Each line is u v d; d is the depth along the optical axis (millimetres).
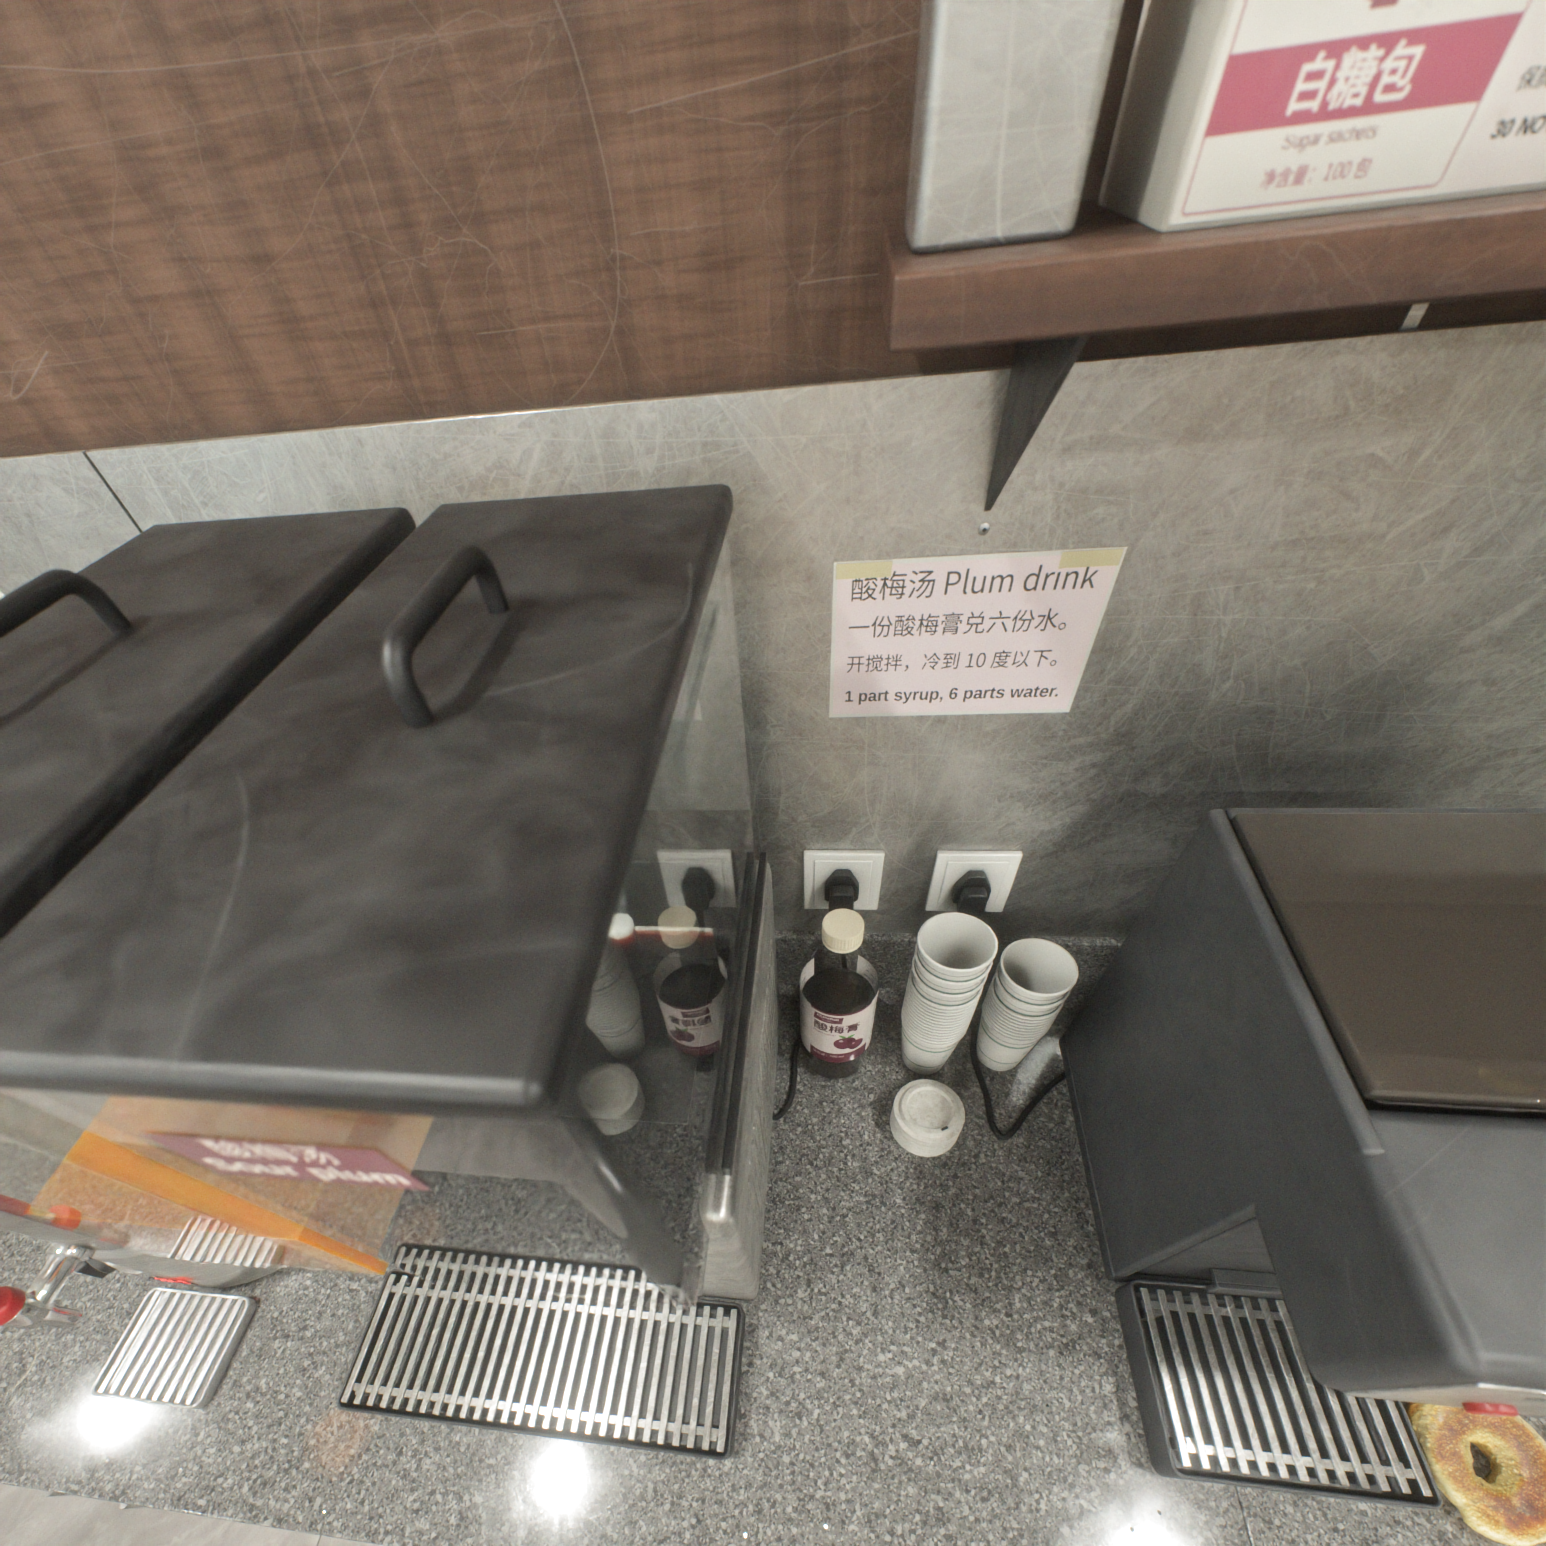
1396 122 216
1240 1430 545
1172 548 433
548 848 187
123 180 354
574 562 310
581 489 441
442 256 365
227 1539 1292
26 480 473
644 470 429
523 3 297
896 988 849
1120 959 609
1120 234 247
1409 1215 311
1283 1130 387
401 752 224
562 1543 544
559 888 177
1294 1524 511
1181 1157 494
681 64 305
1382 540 418
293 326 395
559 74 311
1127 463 400
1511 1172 317
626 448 420
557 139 327
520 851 187
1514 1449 504
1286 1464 530
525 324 384
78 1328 684
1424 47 204
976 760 577
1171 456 395
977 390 380
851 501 431
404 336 394
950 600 472
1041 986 696
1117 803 598
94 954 177
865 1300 633
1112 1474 539
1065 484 411
